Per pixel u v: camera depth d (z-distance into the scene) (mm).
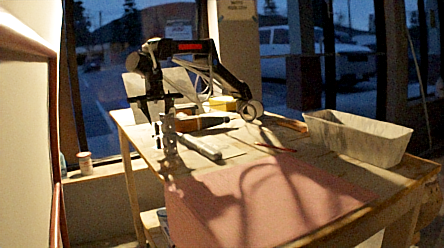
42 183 687
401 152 676
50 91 939
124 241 1913
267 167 765
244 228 509
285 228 495
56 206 819
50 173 941
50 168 955
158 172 790
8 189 314
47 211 730
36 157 609
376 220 586
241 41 2092
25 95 475
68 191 1789
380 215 589
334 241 530
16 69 383
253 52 2148
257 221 527
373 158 698
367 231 578
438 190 1404
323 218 509
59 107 1840
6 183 307
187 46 1046
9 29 206
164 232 1512
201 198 627
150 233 1624
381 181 619
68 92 1848
